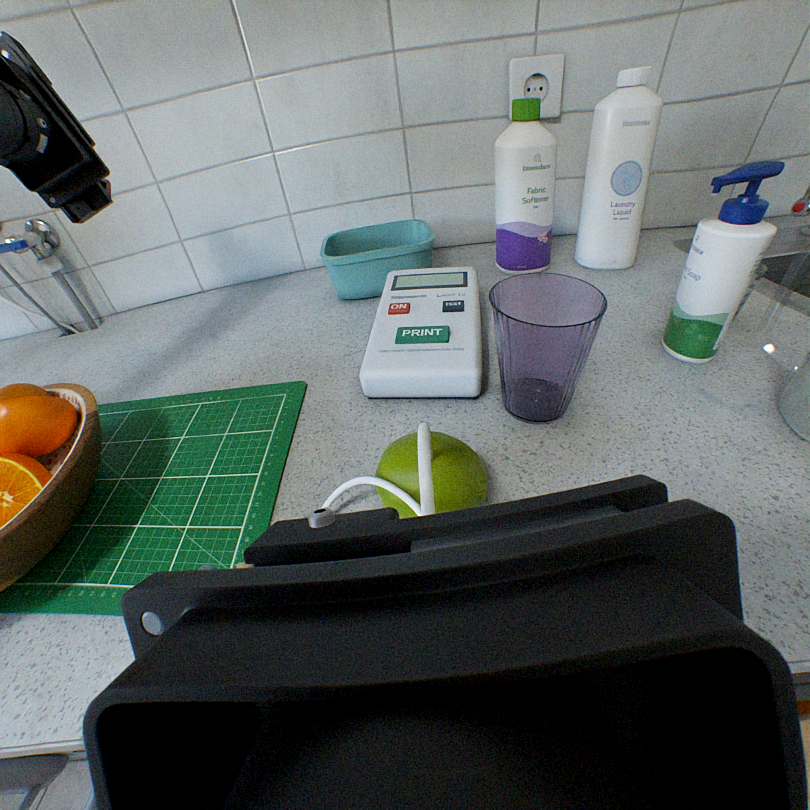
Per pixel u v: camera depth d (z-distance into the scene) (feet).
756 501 0.717
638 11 1.384
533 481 0.865
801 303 1.242
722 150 1.744
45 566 0.823
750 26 1.437
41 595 0.764
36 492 0.822
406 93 1.552
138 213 1.788
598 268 1.651
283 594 0.182
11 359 1.906
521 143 1.317
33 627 0.717
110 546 0.850
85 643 0.680
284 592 0.182
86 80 1.410
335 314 1.628
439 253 2.019
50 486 0.712
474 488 0.725
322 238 1.993
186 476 1.009
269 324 1.653
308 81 1.491
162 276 2.035
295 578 0.186
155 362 1.565
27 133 0.831
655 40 1.446
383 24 1.373
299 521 0.284
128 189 1.704
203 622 0.171
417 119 1.630
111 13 1.292
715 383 1.006
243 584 0.185
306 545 0.238
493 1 1.343
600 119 1.295
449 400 1.117
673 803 0.169
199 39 1.358
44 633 0.705
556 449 0.924
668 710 0.167
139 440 1.157
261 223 1.906
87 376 1.581
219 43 1.371
